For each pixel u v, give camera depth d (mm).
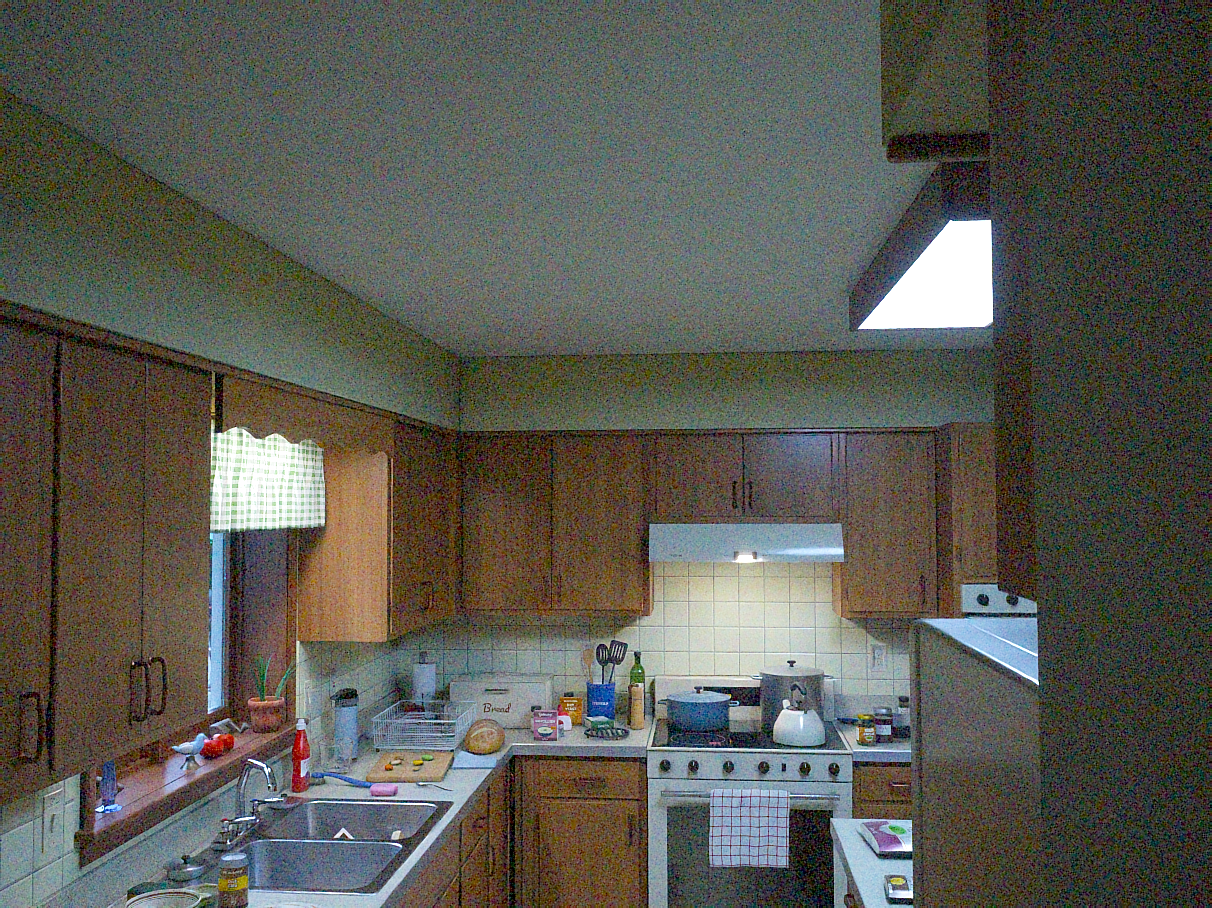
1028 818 694
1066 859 301
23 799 2275
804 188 2194
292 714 3731
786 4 1384
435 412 4263
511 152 1964
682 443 4613
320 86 1651
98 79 1622
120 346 2022
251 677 3514
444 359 4415
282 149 1944
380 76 1614
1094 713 278
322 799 3498
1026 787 698
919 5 790
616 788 4288
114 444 2036
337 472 3820
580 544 4636
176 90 1666
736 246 2688
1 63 1562
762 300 3405
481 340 4220
